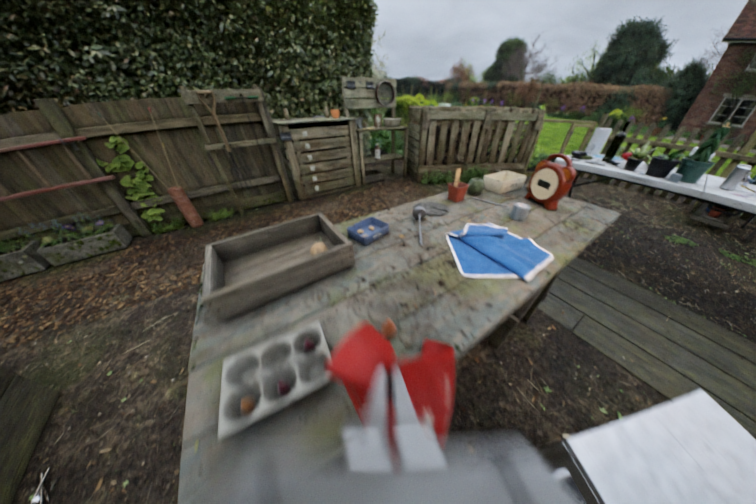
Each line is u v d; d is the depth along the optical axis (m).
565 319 1.262
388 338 0.359
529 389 0.948
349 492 0.052
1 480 0.604
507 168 3.482
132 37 2.135
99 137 1.669
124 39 2.165
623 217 2.409
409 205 0.819
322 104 3.505
